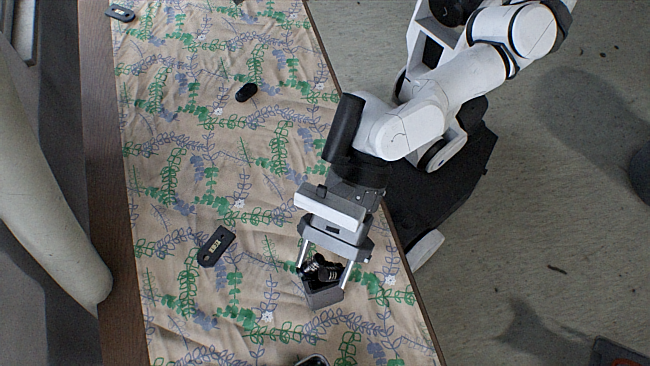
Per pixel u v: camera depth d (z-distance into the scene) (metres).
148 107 1.137
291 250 0.973
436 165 1.706
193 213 1.012
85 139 1.101
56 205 0.628
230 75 1.176
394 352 0.882
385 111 0.647
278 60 1.195
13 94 0.462
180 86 1.163
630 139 2.095
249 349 0.887
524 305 1.770
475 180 1.818
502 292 1.794
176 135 1.100
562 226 1.910
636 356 1.520
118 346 0.890
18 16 1.378
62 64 1.603
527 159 2.052
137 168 1.062
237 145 1.086
